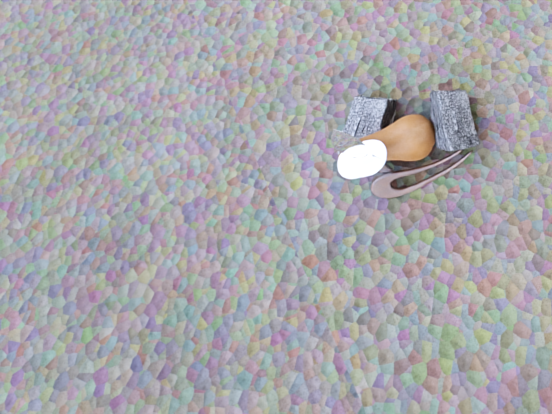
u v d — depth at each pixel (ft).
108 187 1.619
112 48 1.852
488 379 1.183
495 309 1.249
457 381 1.183
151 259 1.516
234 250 1.521
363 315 1.251
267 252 1.515
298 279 1.479
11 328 1.442
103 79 1.796
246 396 1.351
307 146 1.453
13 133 1.712
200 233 1.546
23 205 1.600
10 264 1.521
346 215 1.362
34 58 1.843
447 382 1.182
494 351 1.208
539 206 1.358
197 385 1.366
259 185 1.608
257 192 1.598
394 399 1.170
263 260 1.505
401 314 1.250
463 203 1.368
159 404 1.349
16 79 1.805
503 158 1.421
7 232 1.564
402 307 1.257
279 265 1.498
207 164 1.644
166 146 1.676
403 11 1.652
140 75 1.799
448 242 1.323
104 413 1.343
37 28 1.901
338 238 1.336
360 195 1.385
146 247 1.532
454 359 1.203
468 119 1.360
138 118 1.724
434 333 1.229
